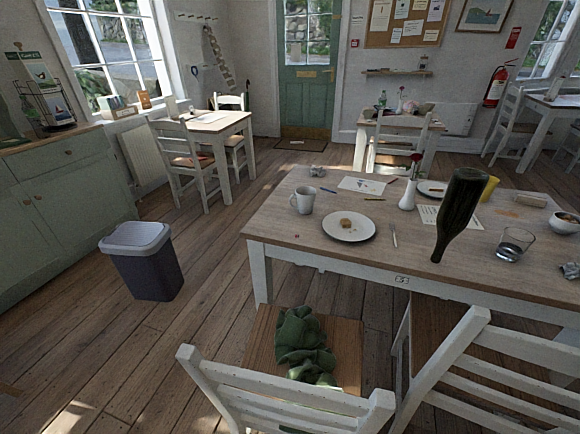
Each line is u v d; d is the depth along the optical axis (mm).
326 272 1814
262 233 973
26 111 1542
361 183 1290
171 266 1587
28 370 1313
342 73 3582
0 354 1385
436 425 1084
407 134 2197
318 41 3503
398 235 941
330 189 1247
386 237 933
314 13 3351
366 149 3837
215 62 3573
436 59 3185
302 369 778
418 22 3046
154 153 2734
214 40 3340
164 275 1525
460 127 3421
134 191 2693
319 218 1045
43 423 1124
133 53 2588
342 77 3608
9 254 1555
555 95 2679
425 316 995
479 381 802
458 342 568
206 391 561
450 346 589
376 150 2164
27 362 1346
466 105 3273
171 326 1497
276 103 4124
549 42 2963
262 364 862
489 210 1060
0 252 1515
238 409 648
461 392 779
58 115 1742
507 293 734
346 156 3626
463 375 818
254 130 4506
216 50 3366
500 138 3517
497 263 812
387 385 1211
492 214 1035
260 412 630
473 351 879
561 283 740
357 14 3205
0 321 1555
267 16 3537
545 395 567
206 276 1814
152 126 2104
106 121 2324
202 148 2864
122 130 2475
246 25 3682
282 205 1136
